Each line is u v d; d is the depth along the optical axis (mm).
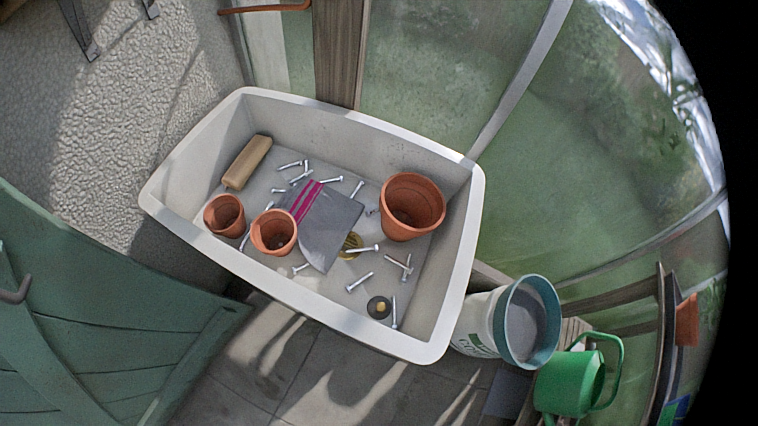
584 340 555
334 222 507
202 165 466
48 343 130
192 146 411
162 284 357
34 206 101
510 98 260
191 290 454
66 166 197
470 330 659
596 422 265
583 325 588
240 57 436
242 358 827
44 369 113
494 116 309
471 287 863
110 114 240
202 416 710
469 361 805
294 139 547
